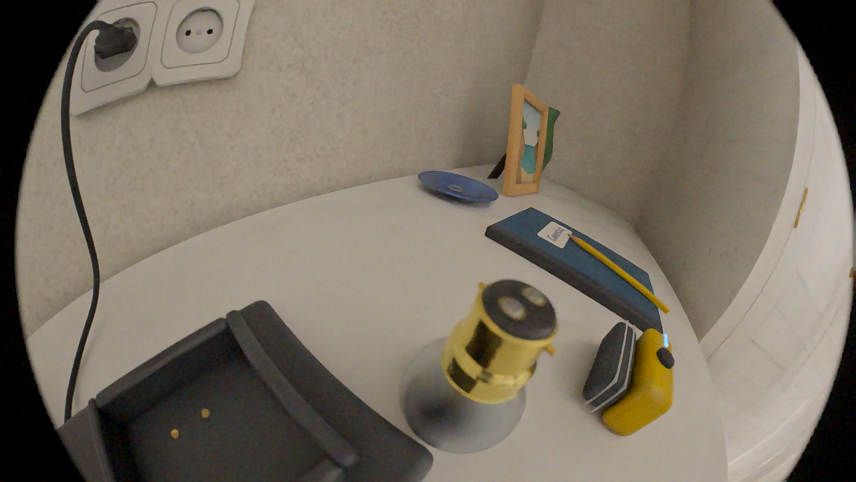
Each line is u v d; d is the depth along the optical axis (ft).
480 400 0.175
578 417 0.294
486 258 0.677
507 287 0.182
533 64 2.060
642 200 1.988
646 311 0.542
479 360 0.167
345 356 0.332
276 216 0.623
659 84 1.354
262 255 0.469
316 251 0.533
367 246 0.599
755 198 0.384
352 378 0.304
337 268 0.502
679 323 0.585
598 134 2.024
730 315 0.481
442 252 0.653
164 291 0.278
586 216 1.495
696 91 0.929
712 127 0.763
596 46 1.569
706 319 0.621
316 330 0.357
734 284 0.484
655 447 0.214
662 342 0.296
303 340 0.333
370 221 0.715
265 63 0.421
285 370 0.214
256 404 0.168
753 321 0.375
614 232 1.375
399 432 0.197
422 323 0.428
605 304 0.582
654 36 1.084
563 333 0.471
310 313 0.382
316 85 0.606
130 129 0.177
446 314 0.461
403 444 0.184
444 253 0.651
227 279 0.377
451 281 0.554
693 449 0.173
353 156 0.919
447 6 0.792
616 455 0.221
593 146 2.110
